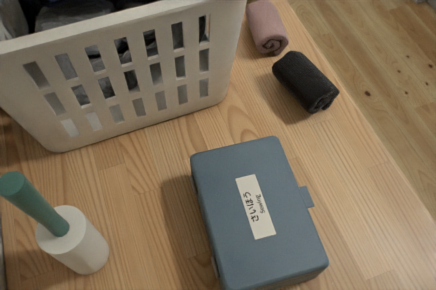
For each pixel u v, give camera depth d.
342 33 1.829
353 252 0.483
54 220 0.362
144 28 0.399
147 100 0.514
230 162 0.479
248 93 0.607
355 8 1.912
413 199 0.517
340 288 0.462
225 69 0.519
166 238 0.494
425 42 1.796
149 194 0.524
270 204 0.452
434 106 1.617
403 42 1.797
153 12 0.372
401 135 1.548
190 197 0.521
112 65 0.431
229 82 0.618
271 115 0.586
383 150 0.555
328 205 0.514
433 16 1.880
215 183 0.465
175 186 0.529
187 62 0.474
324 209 0.511
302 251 0.424
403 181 0.530
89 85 0.446
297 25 0.680
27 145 0.563
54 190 0.528
